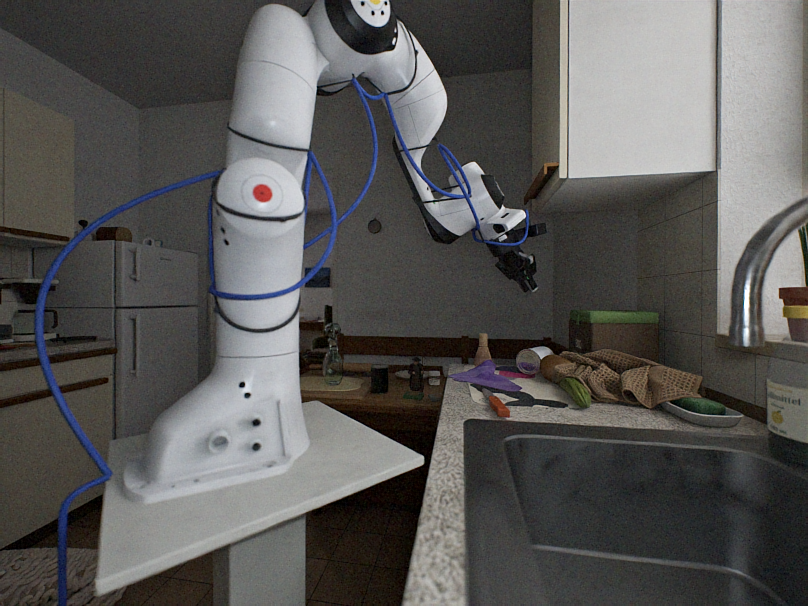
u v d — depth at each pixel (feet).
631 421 2.074
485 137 7.262
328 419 2.035
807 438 1.492
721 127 2.479
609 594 1.511
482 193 2.347
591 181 2.758
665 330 3.119
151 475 1.284
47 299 6.417
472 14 5.763
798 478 1.443
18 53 6.321
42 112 5.782
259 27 1.515
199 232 8.397
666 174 2.599
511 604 0.819
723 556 1.655
